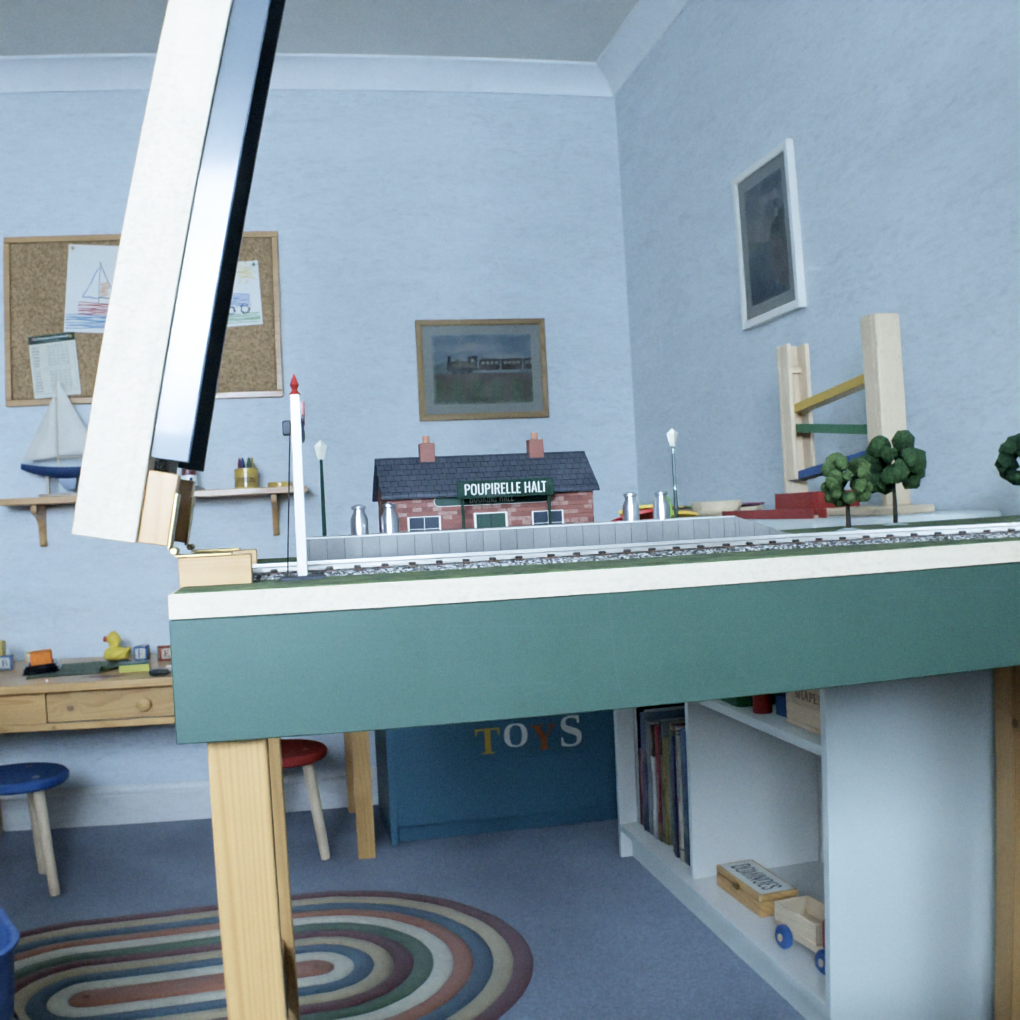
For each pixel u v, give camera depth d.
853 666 0.835
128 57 3.069
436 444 3.300
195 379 0.813
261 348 3.193
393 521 0.977
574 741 2.907
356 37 3.078
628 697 0.798
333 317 3.249
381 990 1.901
